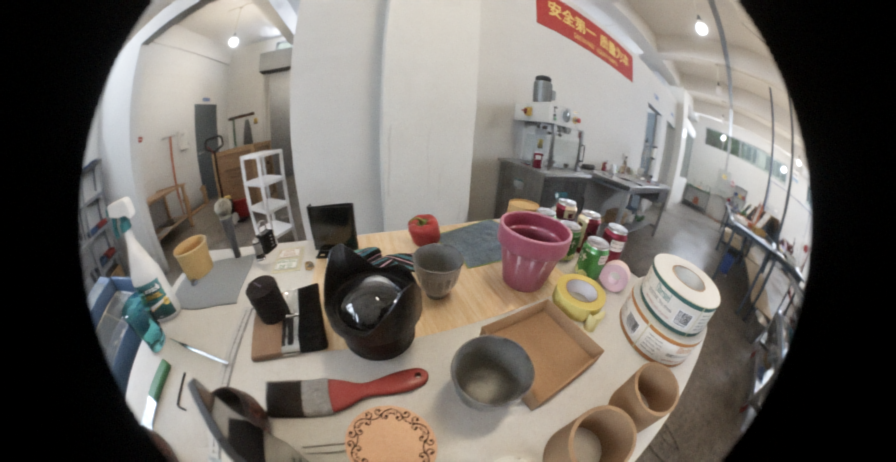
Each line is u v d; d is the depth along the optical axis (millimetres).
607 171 2179
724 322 743
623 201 1610
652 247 2130
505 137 1739
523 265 373
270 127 3950
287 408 156
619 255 431
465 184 1553
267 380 188
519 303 381
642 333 241
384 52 1057
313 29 922
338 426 164
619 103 2067
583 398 198
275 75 3479
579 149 1394
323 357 251
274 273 397
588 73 1741
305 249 500
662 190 2012
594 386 211
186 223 1990
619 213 1664
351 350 248
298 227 2229
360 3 943
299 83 1060
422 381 231
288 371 214
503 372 225
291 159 4484
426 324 333
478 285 428
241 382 166
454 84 1235
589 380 222
